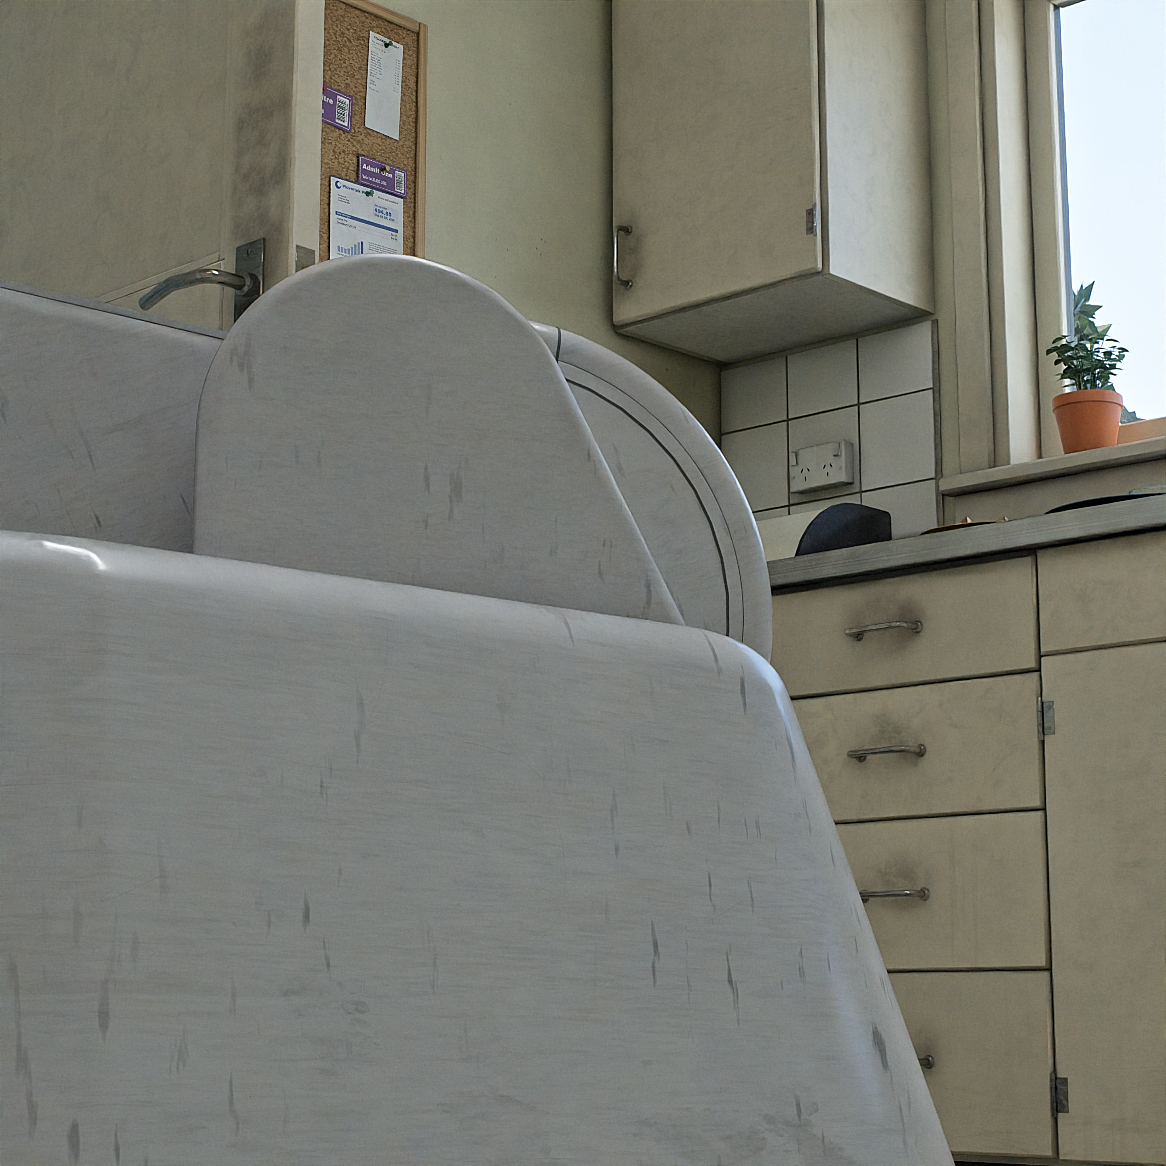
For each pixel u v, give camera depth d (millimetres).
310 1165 416
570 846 485
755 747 533
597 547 570
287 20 2303
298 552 546
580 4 3967
